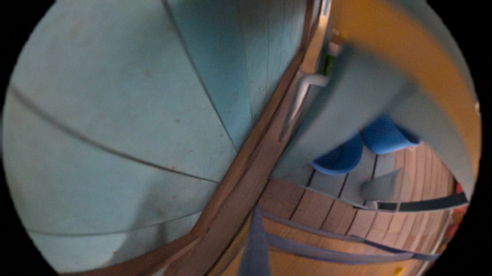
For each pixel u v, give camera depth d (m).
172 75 0.144
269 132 0.819
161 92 0.143
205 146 0.303
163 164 0.199
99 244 0.090
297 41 0.692
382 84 0.053
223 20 0.156
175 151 0.215
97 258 0.075
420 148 0.609
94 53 0.055
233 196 0.693
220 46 0.188
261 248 0.140
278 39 0.393
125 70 0.091
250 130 0.600
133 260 0.159
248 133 0.593
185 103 0.189
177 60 0.138
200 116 0.237
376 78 0.053
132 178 0.148
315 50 1.131
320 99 0.116
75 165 0.071
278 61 0.514
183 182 0.278
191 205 0.371
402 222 0.427
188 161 0.264
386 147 0.390
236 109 0.365
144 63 0.104
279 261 0.173
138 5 0.057
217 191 0.531
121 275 0.091
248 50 0.267
